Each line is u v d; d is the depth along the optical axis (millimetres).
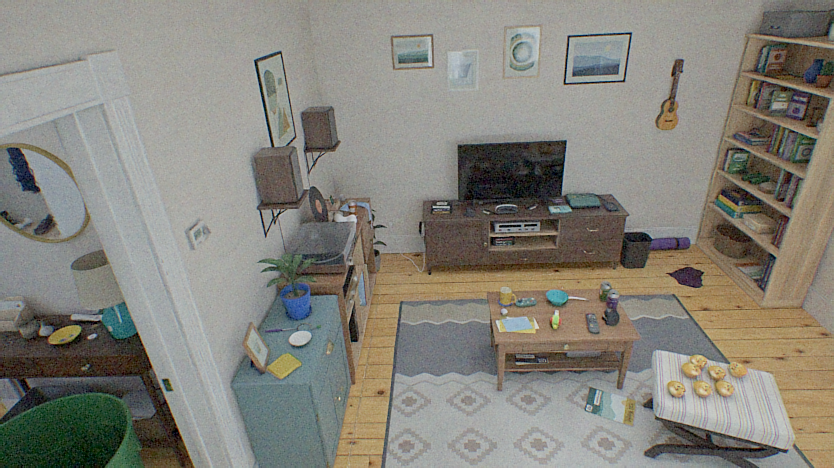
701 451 2317
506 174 3918
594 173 4152
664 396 2314
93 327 2340
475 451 2543
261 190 2446
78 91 1245
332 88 3866
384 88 3856
